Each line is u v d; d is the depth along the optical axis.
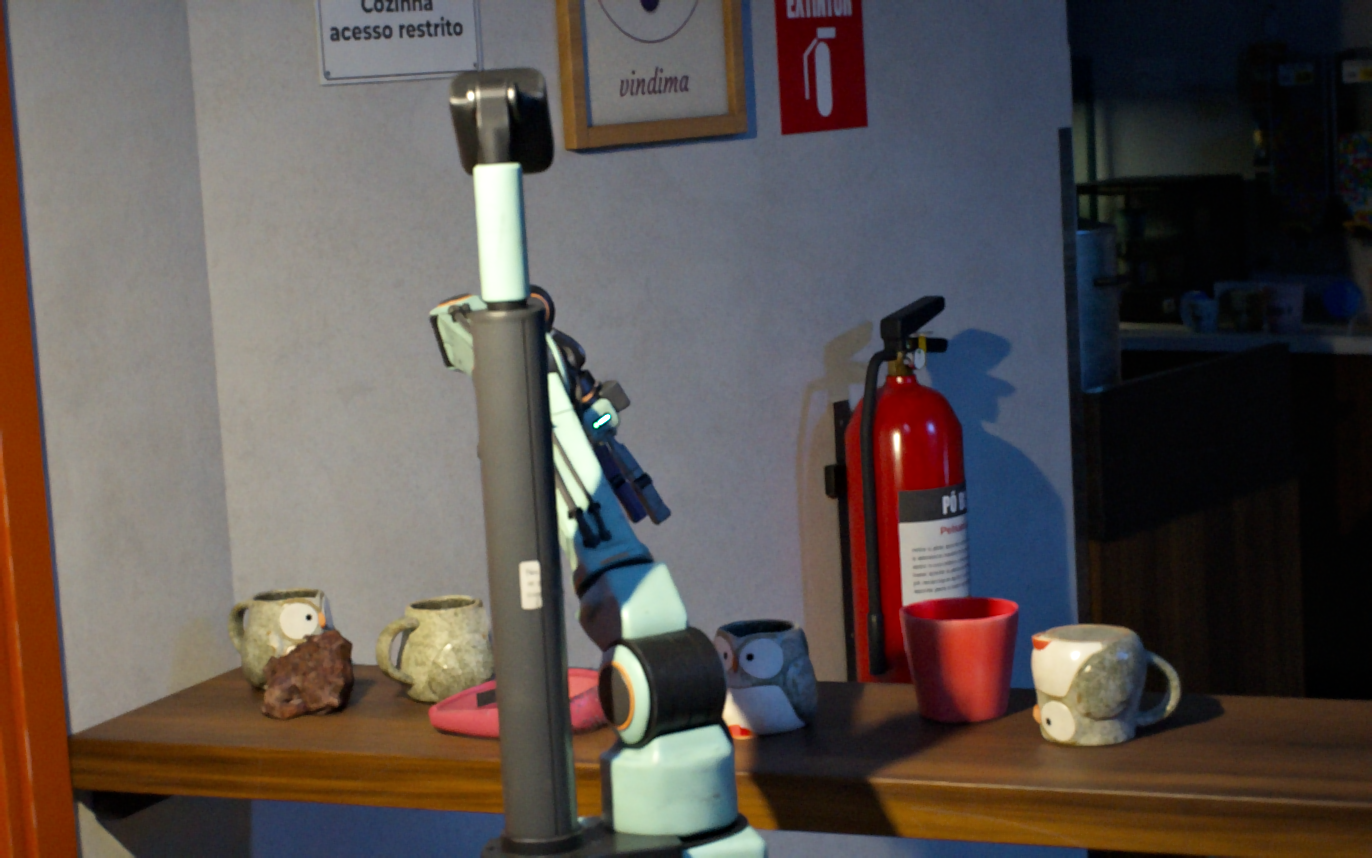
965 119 4.032
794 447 3.727
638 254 3.454
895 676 3.718
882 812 2.337
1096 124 7.600
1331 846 2.189
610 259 3.411
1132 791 2.249
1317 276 7.271
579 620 2.099
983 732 2.469
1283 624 4.853
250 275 2.945
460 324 2.320
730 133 3.561
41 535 2.617
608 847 2.002
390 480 3.122
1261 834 2.210
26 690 2.596
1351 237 7.200
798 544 3.742
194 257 2.875
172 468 2.839
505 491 1.959
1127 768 2.319
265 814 2.989
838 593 3.820
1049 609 4.265
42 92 2.643
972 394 4.072
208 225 2.896
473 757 2.491
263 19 2.947
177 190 2.847
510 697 1.981
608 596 2.058
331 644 2.708
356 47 3.052
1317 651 6.802
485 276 1.954
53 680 2.634
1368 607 6.705
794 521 3.733
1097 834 2.265
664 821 2.023
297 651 2.722
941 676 2.495
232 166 2.920
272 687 2.703
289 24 2.977
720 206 3.582
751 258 3.638
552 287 3.328
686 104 3.505
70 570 2.682
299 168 2.996
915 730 2.491
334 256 3.041
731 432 3.616
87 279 2.707
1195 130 7.424
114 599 2.747
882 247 3.875
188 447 2.865
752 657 2.492
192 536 2.871
